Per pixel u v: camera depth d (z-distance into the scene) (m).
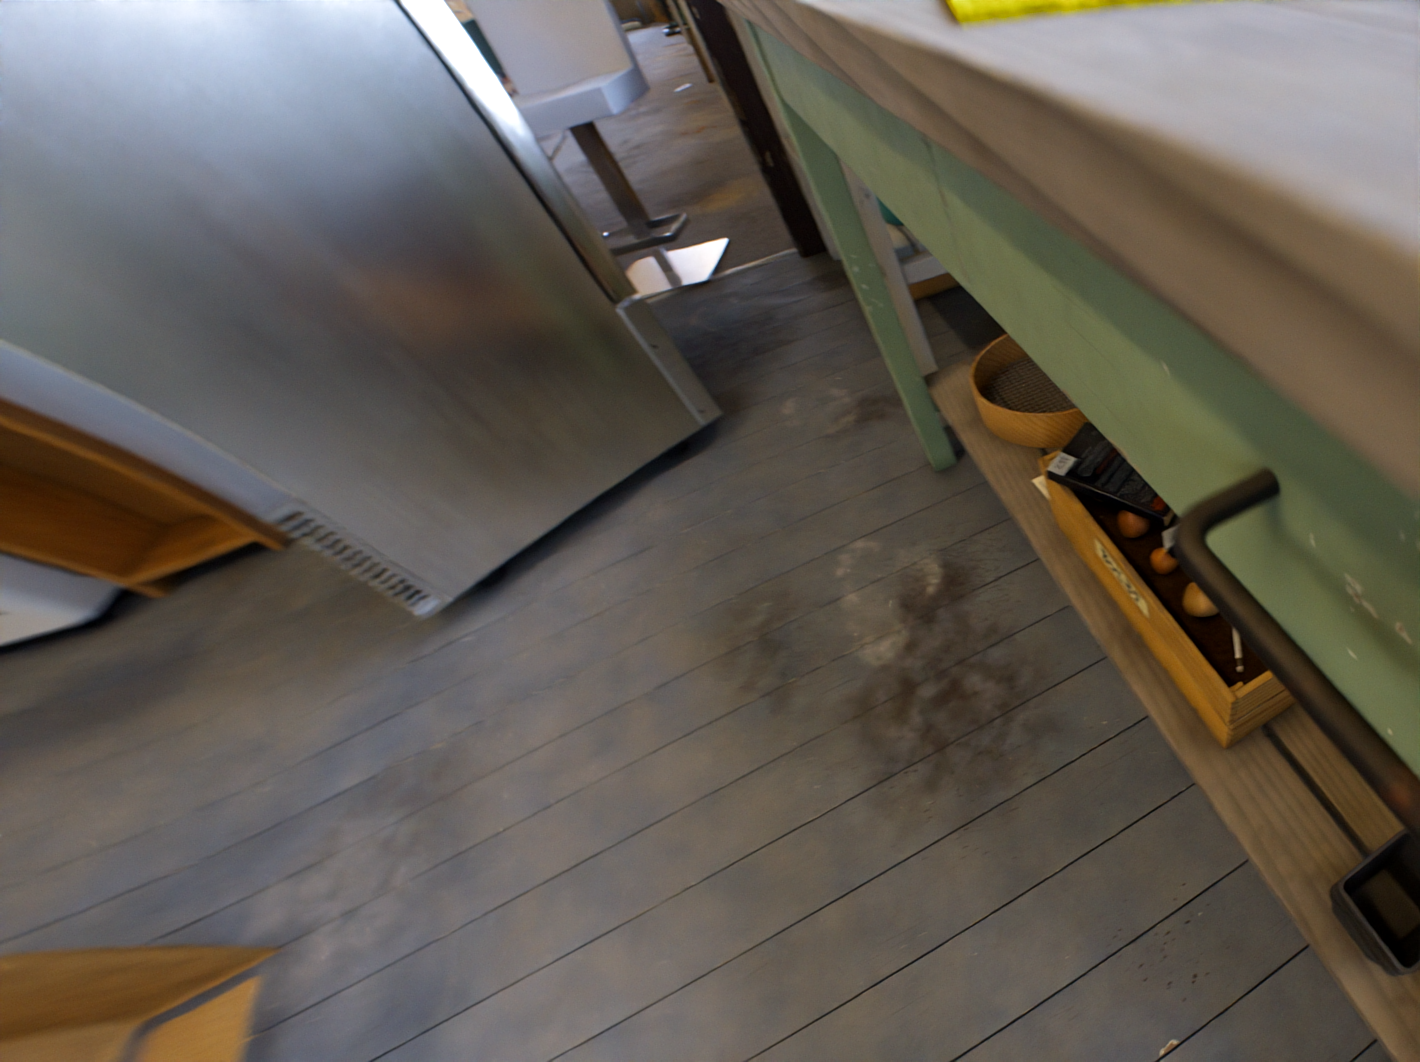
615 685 1.021
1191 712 0.748
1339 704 0.125
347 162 0.724
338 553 0.937
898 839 0.857
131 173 0.610
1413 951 0.505
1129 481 0.790
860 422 1.442
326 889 0.799
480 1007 0.712
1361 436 0.087
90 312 0.625
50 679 1.060
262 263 0.702
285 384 0.766
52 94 0.572
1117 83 0.112
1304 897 0.618
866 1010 0.727
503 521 1.104
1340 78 0.112
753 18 0.428
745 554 1.198
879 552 1.188
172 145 0.620
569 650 1.069
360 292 0.793
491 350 0.972
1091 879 0.820
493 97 0.817
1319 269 0.078
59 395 0.632
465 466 1.012
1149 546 0.825
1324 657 0.192
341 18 0.667
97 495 1.171
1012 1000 0.734
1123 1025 0.716
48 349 0.618
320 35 0.661
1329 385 0.087
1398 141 0.087
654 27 7.770
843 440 1.403
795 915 0.796
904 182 0.370
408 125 0.756
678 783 0.911
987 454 1.047
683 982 0.743
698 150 3.063
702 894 0.811
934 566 1.160
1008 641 1.054
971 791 0.898
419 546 0.997
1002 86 0.128
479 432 1.009
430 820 0.870
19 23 0.554
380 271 0.802
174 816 0.870
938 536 1.207
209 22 0.608
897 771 0.919
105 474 1.158
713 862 0.838
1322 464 0.146
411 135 0.763
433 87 0.758
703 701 0.998
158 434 0.691
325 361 0.792
